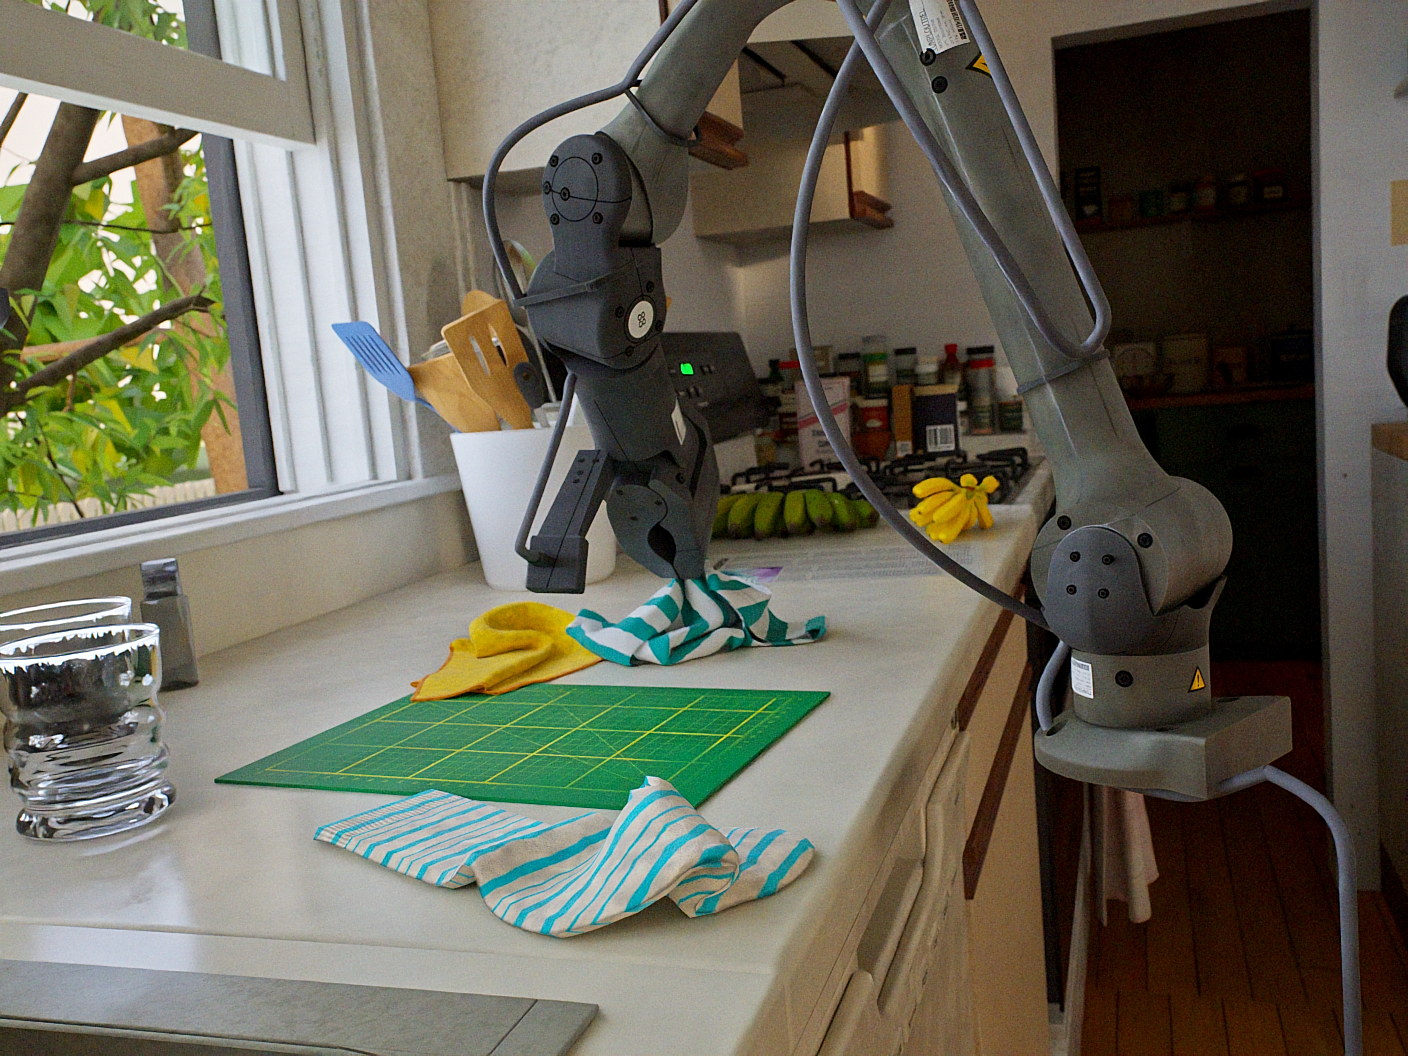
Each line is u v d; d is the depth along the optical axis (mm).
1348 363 2443
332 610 1307
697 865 496
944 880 865
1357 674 2517
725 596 979
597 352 804
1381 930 2402
